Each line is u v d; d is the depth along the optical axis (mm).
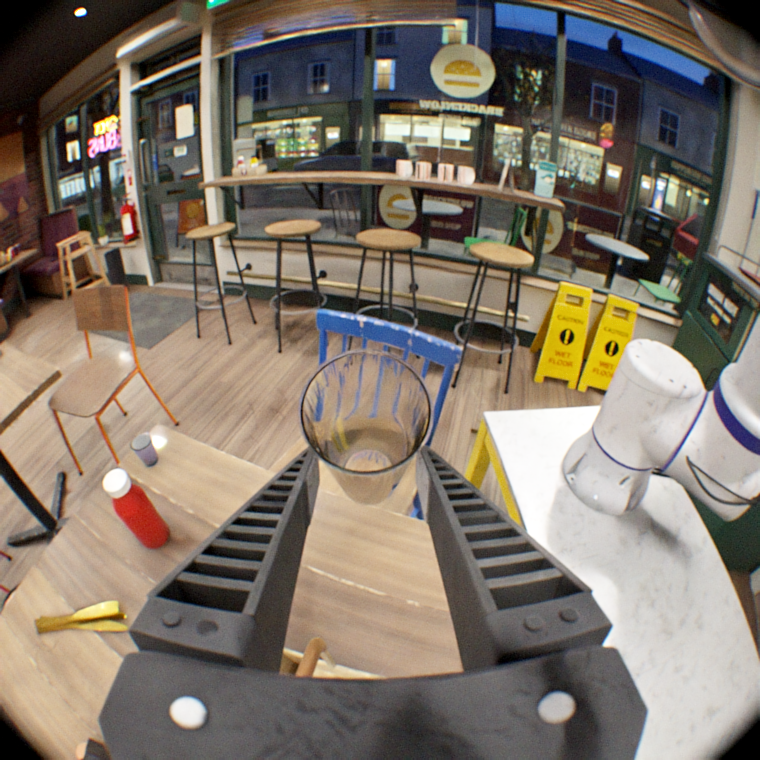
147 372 2062
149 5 1276
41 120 2240
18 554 911
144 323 2589
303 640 380
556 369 2046
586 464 591
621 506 540
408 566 479
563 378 2053
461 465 1590
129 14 1279
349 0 1319
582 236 3298
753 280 979
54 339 2422
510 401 1956
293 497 120
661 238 3767
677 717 217
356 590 446
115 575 403
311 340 2398
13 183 2454
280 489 131
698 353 1291
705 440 380
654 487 600
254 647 59
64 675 237
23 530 1017
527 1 1062
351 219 5399
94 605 351
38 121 2246
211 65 1796
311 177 1898
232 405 1855
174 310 2765
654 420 449
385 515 550
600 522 549
